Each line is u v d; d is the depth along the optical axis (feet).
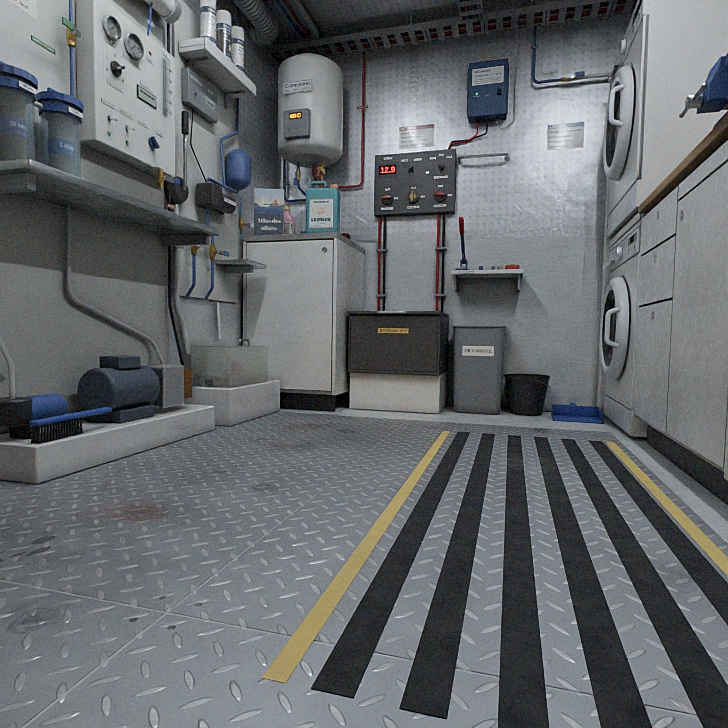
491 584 2.627
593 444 6.163
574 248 8.703
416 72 9.293
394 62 9.397
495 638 2.155
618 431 7.112
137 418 5.481
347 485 4.321
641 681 1.898
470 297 9.228
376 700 1.777
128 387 5.322
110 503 3.770
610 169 7.202
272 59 9.593
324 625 2.231
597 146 8.525
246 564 2.809
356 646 2.077
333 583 2.604
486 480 4.529
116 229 5.911
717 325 3.841
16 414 4.293
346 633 2.167
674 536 3.303
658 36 6.177
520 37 8.774
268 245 8.504
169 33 6.562
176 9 6.326
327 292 8.255
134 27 5.747
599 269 8.610
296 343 8.452
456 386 8.593
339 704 1.754
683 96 6.136
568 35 8.561
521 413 8.419
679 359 4.680
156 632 2.158
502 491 4.224
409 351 8.394
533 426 7.403
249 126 8.850
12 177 4.130
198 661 1.972
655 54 6.196
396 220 9.535
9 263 4.669
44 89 4.958
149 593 2.479
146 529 3.284
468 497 4.038
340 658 1.998
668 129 6.197
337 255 8.209
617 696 1.811
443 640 2.128
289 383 8.523
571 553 3.014
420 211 9.240
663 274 5.265
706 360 4.035
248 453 5.421
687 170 4.655
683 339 4.589
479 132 9.041
